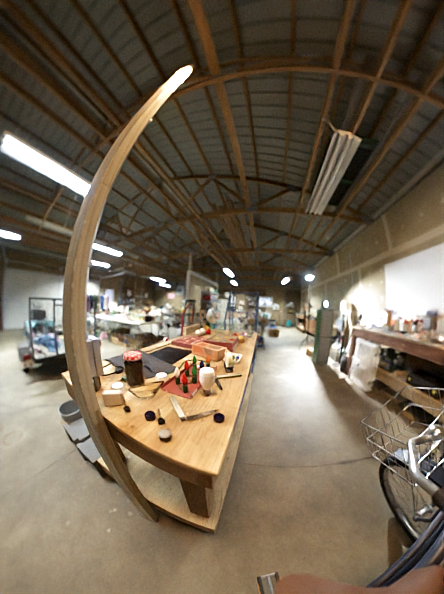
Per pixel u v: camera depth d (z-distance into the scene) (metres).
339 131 0.429
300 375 2.217
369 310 2.332
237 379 0.599
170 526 0.215
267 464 0.669
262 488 0.475
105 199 0.235
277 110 0.890
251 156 2.029
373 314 2.182
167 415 0.326
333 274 4.244
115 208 3.674
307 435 0.896
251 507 0.353
